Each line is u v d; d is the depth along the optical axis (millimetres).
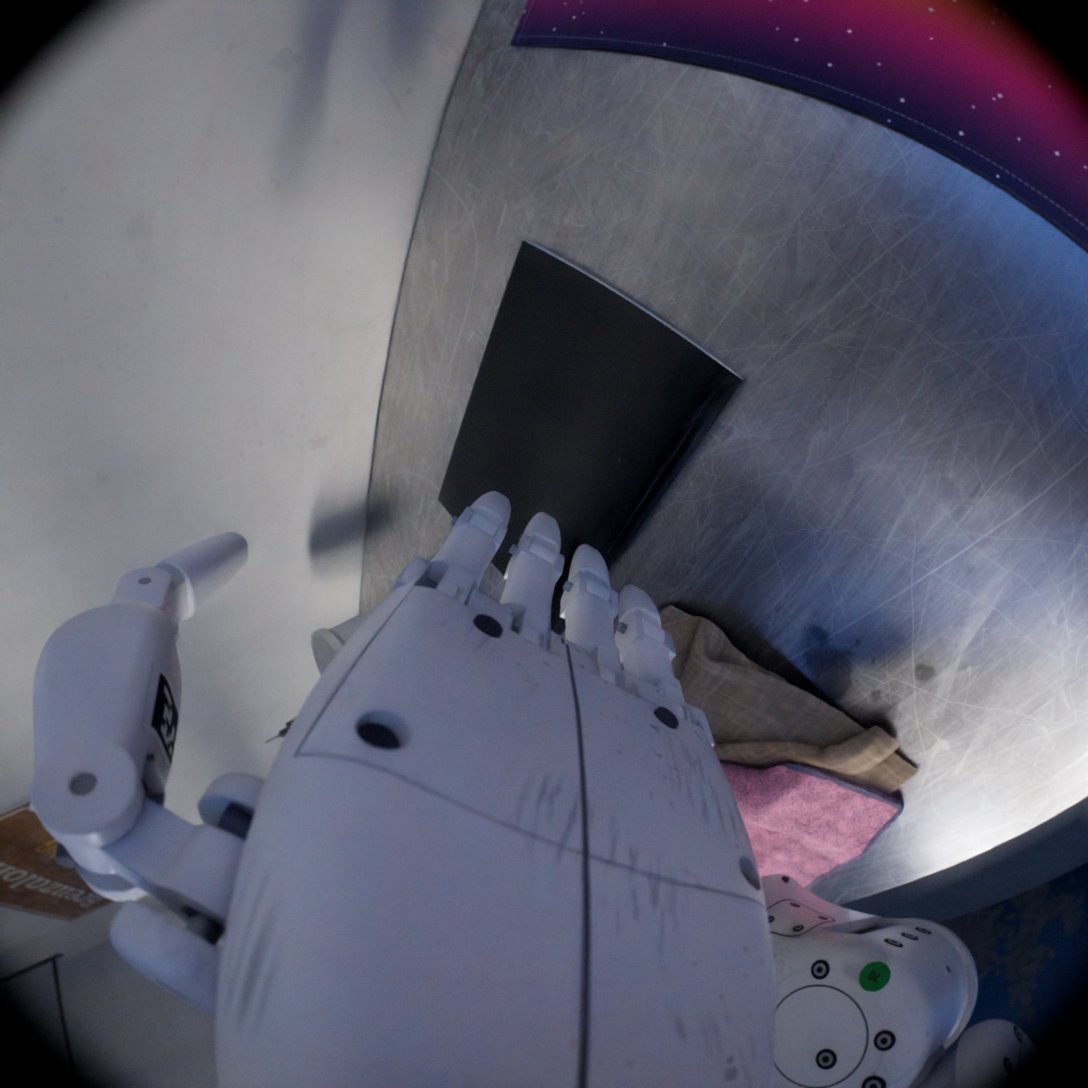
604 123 180
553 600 316
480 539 125
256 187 207
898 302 134
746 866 58
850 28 88
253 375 302
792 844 238
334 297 307
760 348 180
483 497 155
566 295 229
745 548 217
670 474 227
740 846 59
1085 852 536
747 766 243
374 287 325
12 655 242
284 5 126
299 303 290
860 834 200
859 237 134
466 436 323
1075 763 114
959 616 151
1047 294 91
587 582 142
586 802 53
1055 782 122
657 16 132
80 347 187
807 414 176
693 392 203
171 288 213
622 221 198
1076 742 114
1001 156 79
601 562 161
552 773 55
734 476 209
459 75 219
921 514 154
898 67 87
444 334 313
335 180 240
